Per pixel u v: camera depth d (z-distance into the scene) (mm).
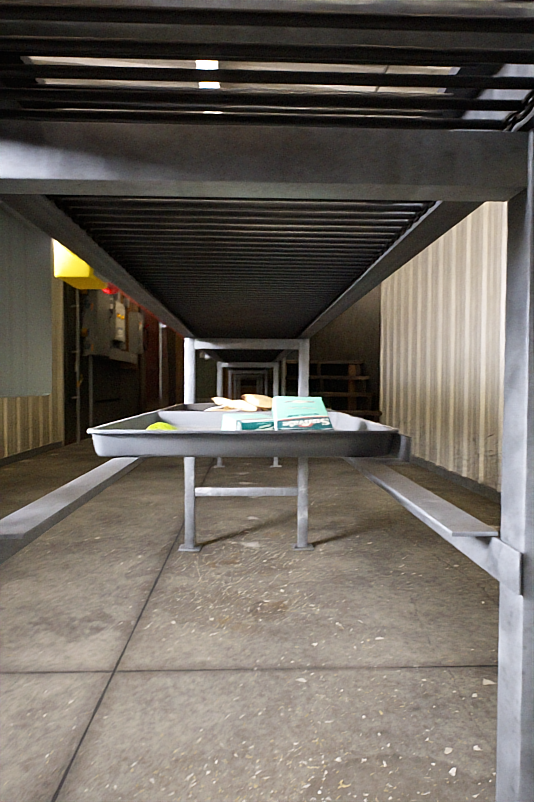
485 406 3000
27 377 595
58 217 556
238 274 961
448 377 3552
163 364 12132
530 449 363
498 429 2803
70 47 315
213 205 596
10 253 552
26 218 560
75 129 348
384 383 5227
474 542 433
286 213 626
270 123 404
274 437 797
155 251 792
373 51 320
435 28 296
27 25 337
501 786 395
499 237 2839
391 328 4981
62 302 5239
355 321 6568
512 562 371
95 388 6333
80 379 5767
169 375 12375
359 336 6328
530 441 363
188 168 351
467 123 407
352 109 530
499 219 2839
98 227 675
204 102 374
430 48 321
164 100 373
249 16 290
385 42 353
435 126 408
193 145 351
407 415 4408
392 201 575
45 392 652
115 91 370
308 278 993
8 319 547
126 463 737
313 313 1472
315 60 446
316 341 10341
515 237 377
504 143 358
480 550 422
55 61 2471
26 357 592
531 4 344
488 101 379
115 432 781
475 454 3122
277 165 353
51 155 348
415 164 356
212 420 1325
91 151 349
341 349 7552
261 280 1018
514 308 378
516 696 373
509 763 383
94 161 349
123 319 7224
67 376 5360
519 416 371
